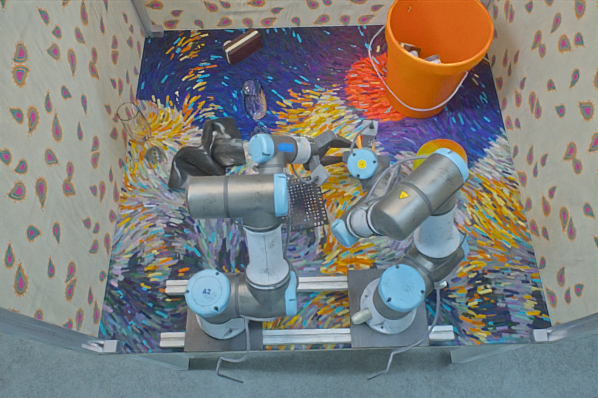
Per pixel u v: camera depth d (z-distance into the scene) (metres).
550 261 1.090
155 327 1.102
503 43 1.319
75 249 1.002
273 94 1.381
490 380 1.693
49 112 0.914
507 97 1.301
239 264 1.164
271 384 1.698
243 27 1.488
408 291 0.887
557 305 1.064
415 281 0.895
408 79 1.175
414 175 0.764
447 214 0.808
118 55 1.265
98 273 1.108
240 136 1.309
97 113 1.127
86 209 1.057
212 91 1.389
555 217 1.064
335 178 1.261
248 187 0.774
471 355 1.493
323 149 1.099
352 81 1.397
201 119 1.348
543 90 1.105
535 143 1.149
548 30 1.076
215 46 1.462
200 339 1.054
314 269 1.156
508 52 1.288
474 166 1.270
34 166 0.859
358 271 1.115
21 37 0.830
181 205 1.234
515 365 1.713
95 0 1.133
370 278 1.107
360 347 1.042
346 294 1.128
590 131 0.927
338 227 0.937
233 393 1.687
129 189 1.256
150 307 1.122
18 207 0.807
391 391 1.682
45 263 0.886
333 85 1.392
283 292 0.894
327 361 1.729
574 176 0.985
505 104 1.315
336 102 1.366
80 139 1.038
